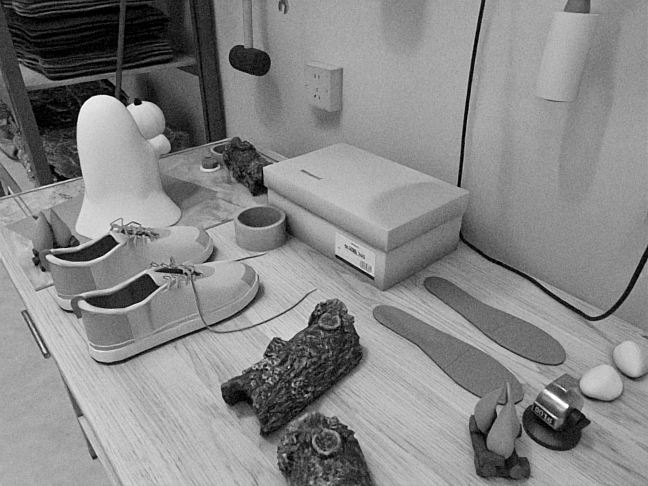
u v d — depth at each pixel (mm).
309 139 1201
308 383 580
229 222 980
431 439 559
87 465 1428
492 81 787
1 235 940
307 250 893
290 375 578
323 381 600
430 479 518
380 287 790
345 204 797
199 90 1547
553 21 611
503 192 839
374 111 1005
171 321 680
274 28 1161
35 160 1186
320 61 1078
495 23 751
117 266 760
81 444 1487
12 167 1852
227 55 1356
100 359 652
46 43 1136
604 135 686
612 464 532
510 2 724
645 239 690
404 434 565
